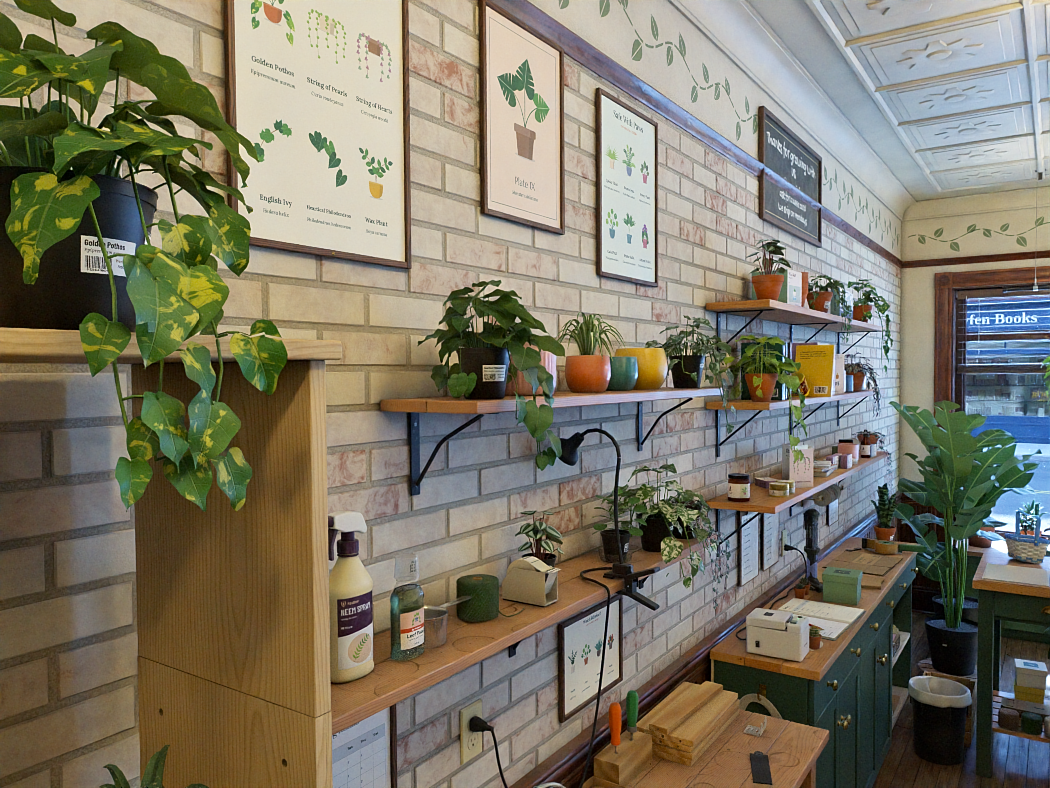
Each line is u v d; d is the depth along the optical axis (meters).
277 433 0.829
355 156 1.346
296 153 1.242
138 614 0.991
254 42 1.175
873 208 5.123
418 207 1.490
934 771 3.630
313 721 0.812
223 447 0.613
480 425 1.660
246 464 0.651
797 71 3.266
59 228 0.561
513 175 1.735
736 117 2.943
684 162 2.537
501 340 1.314
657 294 2.381
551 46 1.852
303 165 1.254
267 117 1.196
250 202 1.173
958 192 5.584
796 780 1.978
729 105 2.880
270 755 0.853
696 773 2.016
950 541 4.548
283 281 1.236
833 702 2.725
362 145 1.359
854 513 4.754
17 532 0.921
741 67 2.951
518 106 1.747
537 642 1.854
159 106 0.685
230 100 1.135
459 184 1.590
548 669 1.895
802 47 3.060
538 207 1.820
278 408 0.827
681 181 2.519
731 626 2.879
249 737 0.873
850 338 4.600
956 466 4.522
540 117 1.822
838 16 2.795
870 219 5.047
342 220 1.323
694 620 2.662
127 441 0.577
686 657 2.561
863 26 2.859
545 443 1.871
